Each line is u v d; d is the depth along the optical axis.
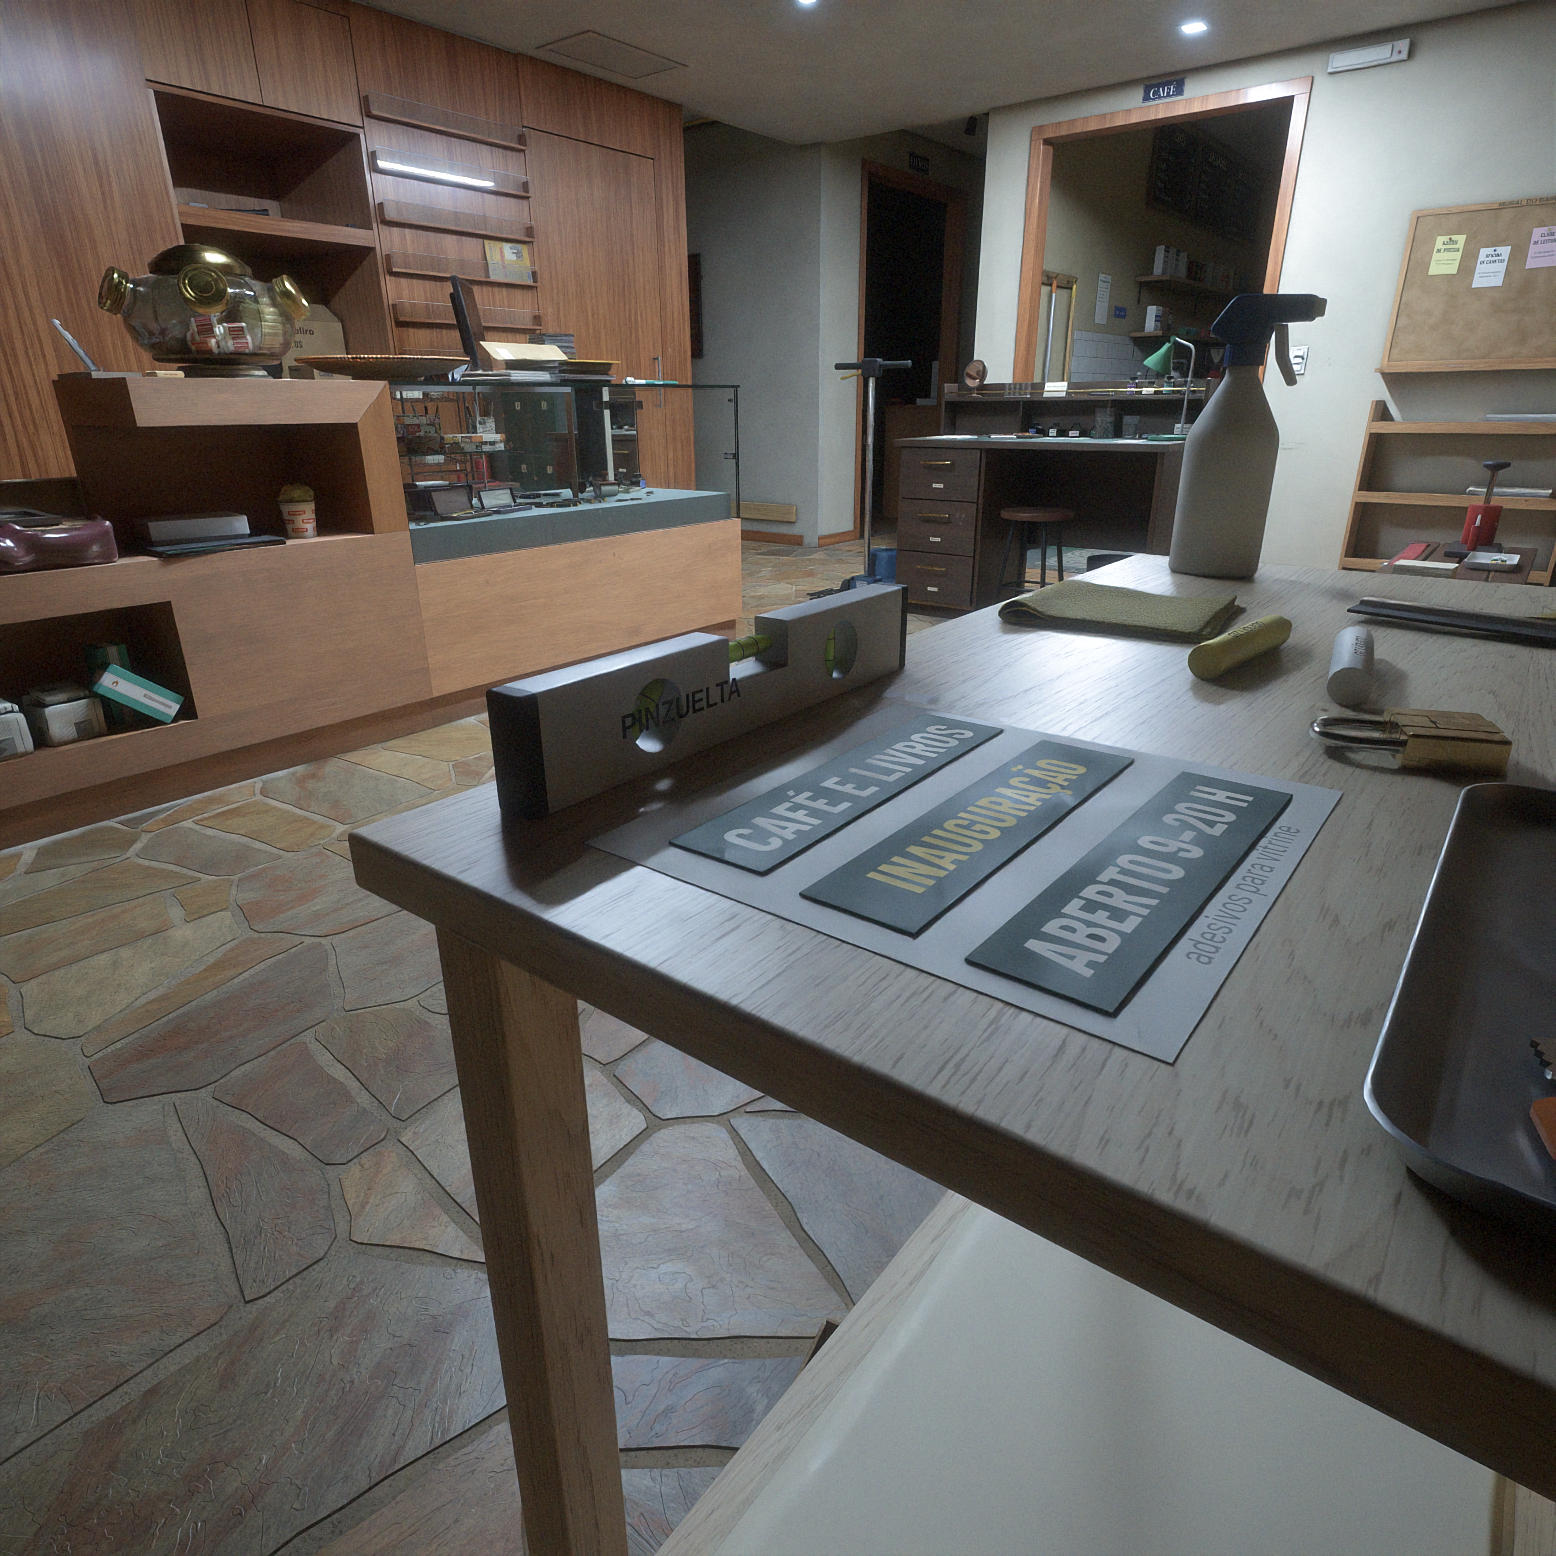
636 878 0.346
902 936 0.306
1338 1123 0.227
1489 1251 0.193
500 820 0.395
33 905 1.983
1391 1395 0.184
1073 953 0.293
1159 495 3.758
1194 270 7.489
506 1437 0.957
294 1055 1.520
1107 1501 0.650
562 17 3.948
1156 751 0.466
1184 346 8.074
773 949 0.300
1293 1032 0.259
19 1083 1.463
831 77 4.700
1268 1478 0.664
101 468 2.540
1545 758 0.453
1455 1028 0.257
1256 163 8.433
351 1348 1.049
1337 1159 0.216
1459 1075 0.240
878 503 9.561
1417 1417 0.182
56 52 3.082
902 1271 0.823
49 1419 0.980
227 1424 0.973
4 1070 1.492
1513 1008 0.266
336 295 4.293
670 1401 0.990
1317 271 4.559
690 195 6.533
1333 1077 0.242
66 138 3.145
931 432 8.000
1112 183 6.342
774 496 6.824
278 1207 1.232
